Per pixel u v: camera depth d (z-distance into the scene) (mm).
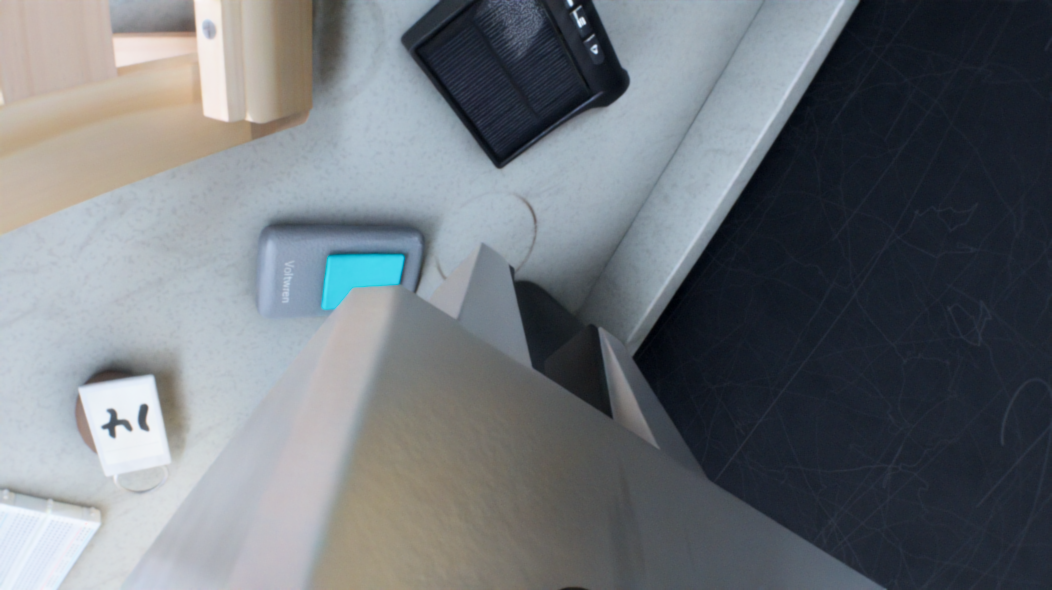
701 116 345
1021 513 211
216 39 146
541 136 272
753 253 325
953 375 241
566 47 248
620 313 371
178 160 161
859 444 268
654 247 358
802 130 312
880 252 273
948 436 239
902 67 273
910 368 256
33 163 119
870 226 278
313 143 238
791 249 308
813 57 299
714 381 332
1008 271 229
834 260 290
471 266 74
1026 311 222
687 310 352
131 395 241
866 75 287
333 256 252
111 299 227
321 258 253
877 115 281
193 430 287
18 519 247
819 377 288
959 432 236
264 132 191
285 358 293
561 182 323
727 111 332
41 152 120
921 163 263
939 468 239
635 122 326
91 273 217
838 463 274
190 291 245
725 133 331
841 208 290
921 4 268
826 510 274
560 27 240
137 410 247
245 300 262
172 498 304
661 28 297
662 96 325
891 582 246
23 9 103
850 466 269
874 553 254
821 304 292
